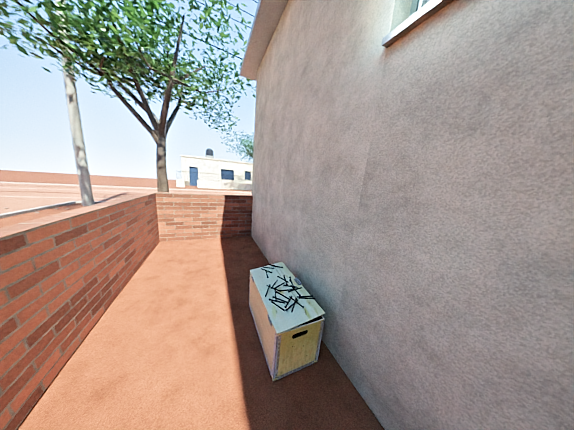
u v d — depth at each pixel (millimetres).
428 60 549
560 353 335
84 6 2454
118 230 1404
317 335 918
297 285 1131
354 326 865
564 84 327
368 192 779
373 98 745
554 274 344
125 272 1503
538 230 363
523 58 374
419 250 587
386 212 699
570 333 325
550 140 346
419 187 585
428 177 560
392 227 677
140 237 1844
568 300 328
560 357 334
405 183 628
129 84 3420
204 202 2665
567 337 328
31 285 692
